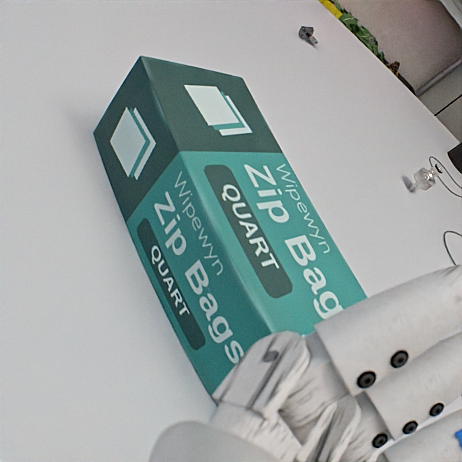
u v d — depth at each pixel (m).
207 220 0.157
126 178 0.179
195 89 0.191
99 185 0.181
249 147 0.205
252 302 0.152
